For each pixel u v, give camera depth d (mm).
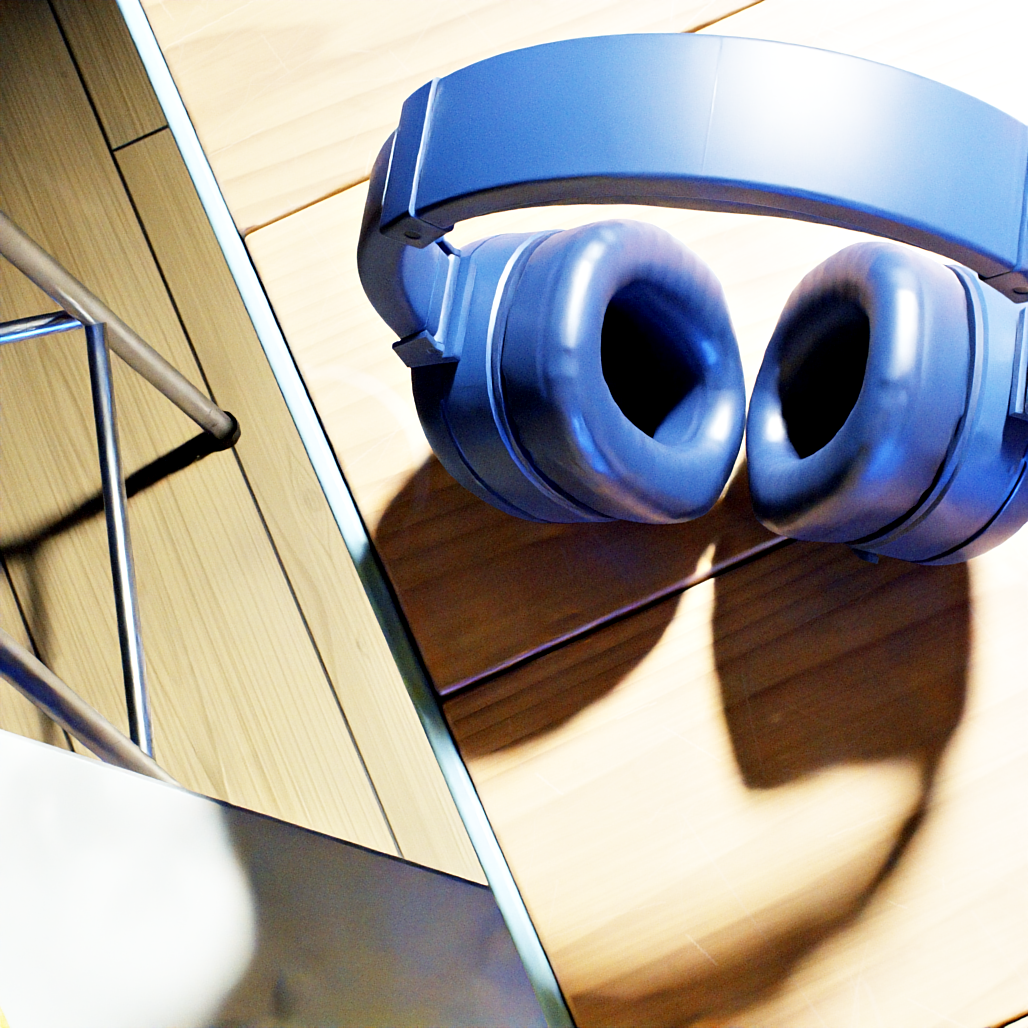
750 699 655
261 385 1851
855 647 655
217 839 774
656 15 719
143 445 1849
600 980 637
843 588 661
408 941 757
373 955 757
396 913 760
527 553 674
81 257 1902
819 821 643
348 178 715
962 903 632
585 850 648
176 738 1777
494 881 649
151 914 770
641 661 661
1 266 1908
